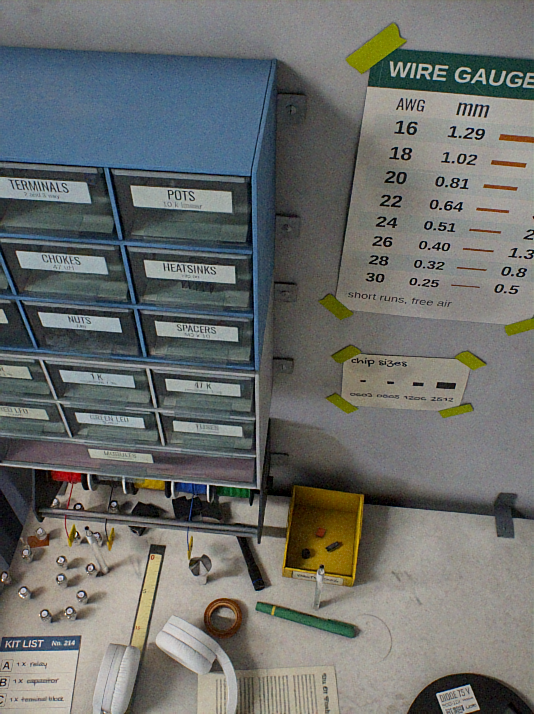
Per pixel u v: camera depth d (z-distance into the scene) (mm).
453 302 750
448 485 1046
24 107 517
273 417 956
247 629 956
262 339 643
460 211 655
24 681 913
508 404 879
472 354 814
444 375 846
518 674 919
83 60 559
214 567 1011
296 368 868
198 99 523
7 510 1148
